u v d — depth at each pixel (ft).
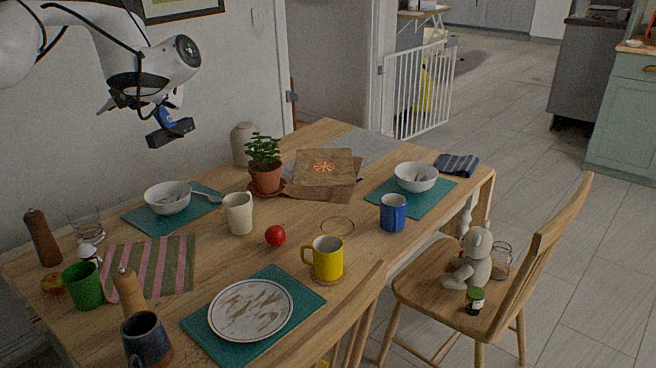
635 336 6.237
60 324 3.446
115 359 3.154
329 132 6.532
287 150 6.037
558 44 20.696
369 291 3.127
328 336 2.813
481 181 5.234
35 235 3.855
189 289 3.745
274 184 4.959
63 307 3.602
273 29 7.602
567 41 11.215
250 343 3.226
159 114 3.161
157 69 2.715
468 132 12.402
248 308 3.496
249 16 7.138
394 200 4.469
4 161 5.163
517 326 5.532
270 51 7.707
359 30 10.737
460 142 11.846
